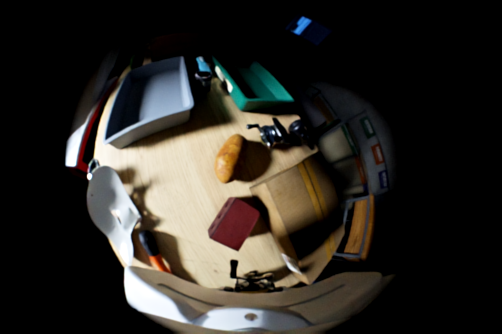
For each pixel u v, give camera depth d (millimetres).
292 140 331
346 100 1012
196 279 113
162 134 179
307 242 162
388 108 464
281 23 876
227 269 147
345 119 1156
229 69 337
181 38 141
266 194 172
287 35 1030
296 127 288
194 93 240
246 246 180
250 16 787
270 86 374
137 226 104
